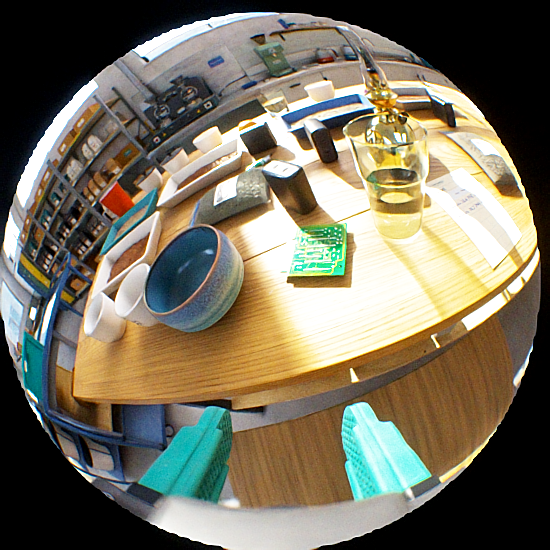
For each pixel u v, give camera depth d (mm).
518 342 537
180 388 247
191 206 469
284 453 299
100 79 897
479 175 199
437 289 178
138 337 331
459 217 194
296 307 238
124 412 1266
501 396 157
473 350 242
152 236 415
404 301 190
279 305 249
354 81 1255
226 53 1290
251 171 381
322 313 222
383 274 213
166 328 310
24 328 2776
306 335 218
